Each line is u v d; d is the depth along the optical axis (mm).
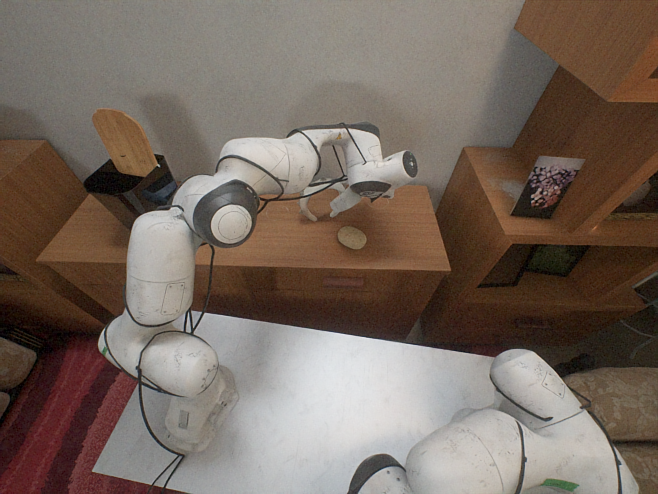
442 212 1217
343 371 882
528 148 944
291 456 750
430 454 414
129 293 494
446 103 930
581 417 469
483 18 755
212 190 462
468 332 1307
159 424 795
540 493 703
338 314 1207
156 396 839
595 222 728
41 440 1185
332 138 652
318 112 966
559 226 791
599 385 856
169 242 472
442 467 397
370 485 457
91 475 1114
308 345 933
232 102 949
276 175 533
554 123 835
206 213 443
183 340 560
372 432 783
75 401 1275
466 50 813
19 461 1142
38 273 1051
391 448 760
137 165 889
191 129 1029
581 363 928
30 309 1255
